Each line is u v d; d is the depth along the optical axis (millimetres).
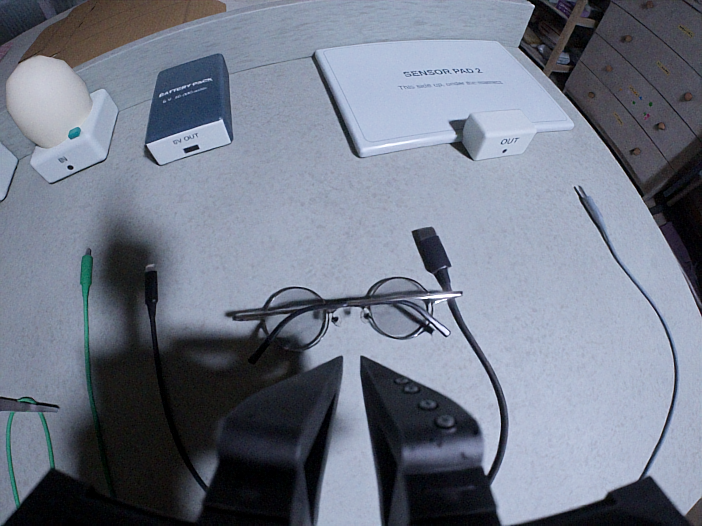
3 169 231
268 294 204
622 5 858
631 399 171
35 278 202
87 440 155
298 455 60
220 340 190
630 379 177
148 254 214
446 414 70
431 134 250
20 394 161
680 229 1079
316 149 254
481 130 227
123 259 211
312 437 75
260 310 199
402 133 249
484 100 275
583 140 278
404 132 250
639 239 228
